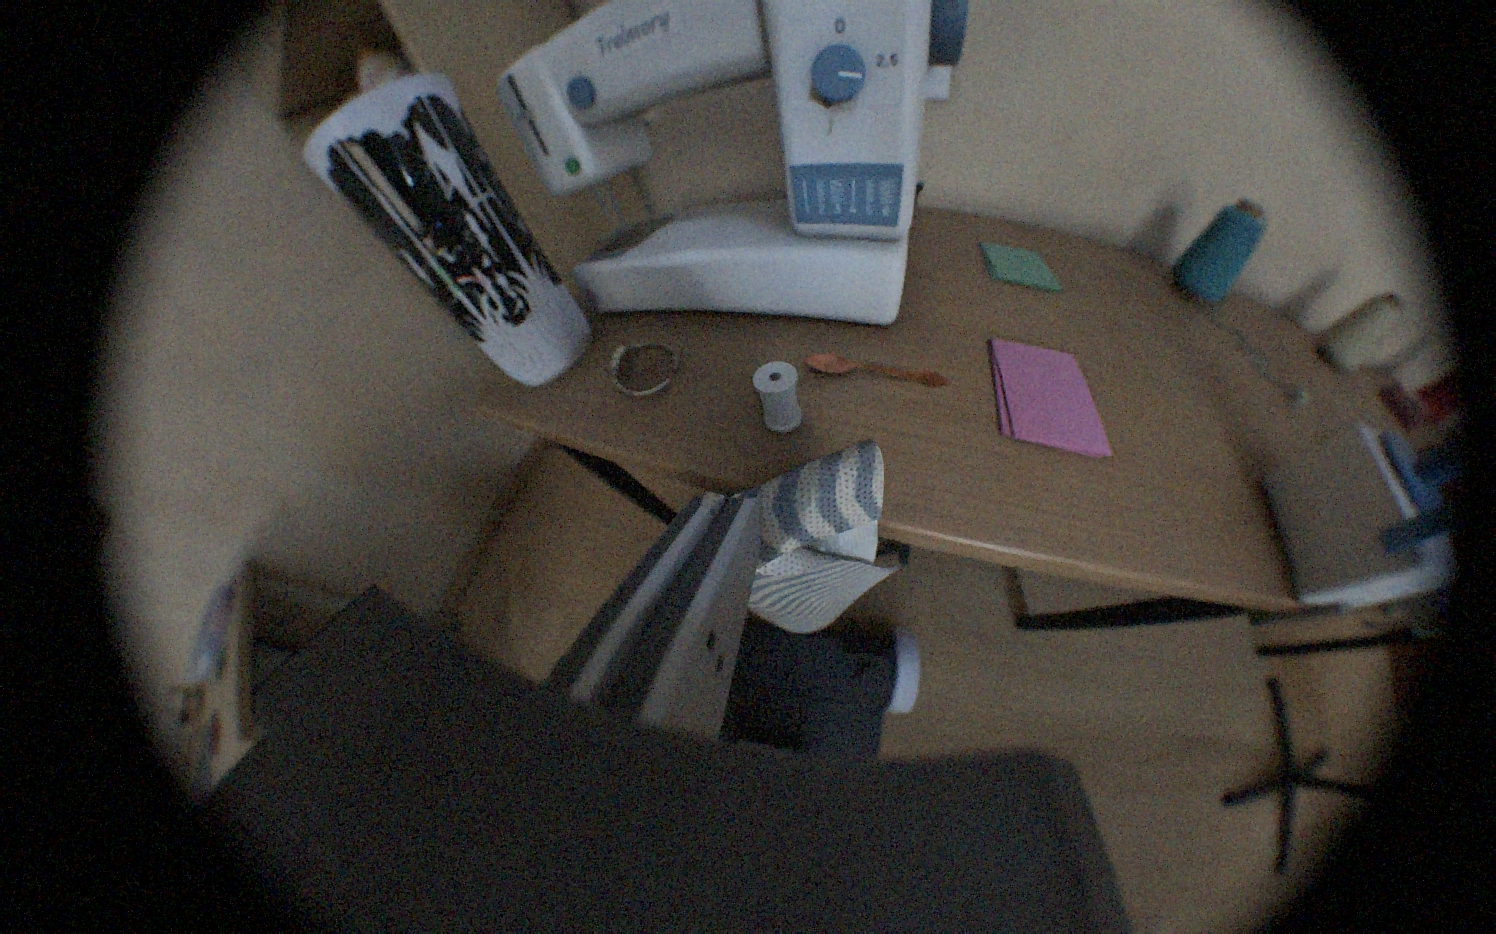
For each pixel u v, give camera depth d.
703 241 0.254
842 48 0.095
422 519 0.772
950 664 0.653
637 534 0.983
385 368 0.594
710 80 0.142
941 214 0.409
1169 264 0.306
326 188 0.285
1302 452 0.109
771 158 0.454
